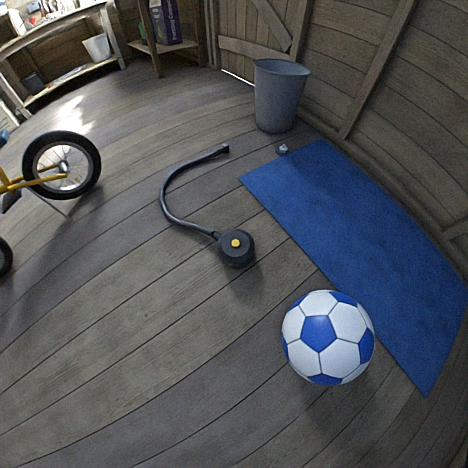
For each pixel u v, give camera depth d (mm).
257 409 353
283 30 620
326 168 717
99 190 589
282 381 389
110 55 1143
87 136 742
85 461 198
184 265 500
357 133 740
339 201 642
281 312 468
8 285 368
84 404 286
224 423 330
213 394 361
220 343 420
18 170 612
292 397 372
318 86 735
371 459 280
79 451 209
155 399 336
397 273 534
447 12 179
